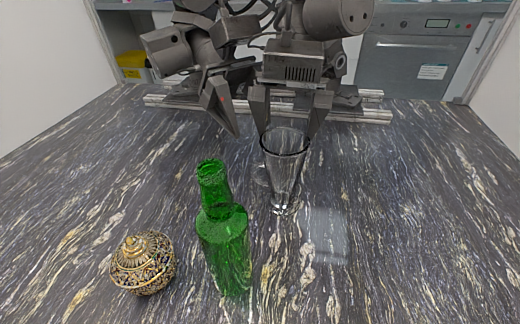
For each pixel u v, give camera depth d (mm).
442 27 1438
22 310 343
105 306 344
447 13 1393
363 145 612
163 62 406
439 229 423
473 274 363
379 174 532
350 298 343
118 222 454
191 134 671
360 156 580
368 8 281
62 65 739
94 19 811
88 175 555
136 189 518
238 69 413
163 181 534
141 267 309
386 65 1632
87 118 755
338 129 669
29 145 652
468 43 1469
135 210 475
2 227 452
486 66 679
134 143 646
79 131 699
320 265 381
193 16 406
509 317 319
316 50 273
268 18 1614
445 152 581
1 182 545
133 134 680
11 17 605
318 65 267
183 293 355
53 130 707
